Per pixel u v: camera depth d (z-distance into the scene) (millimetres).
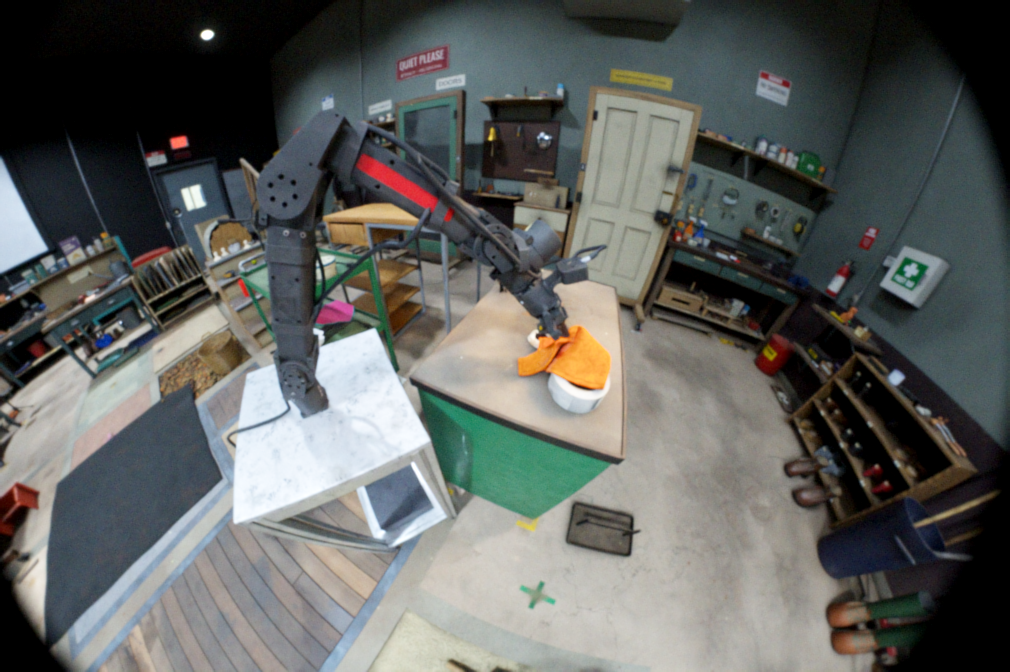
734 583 422
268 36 1791
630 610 476
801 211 1149
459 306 2260
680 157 1338
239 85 2286
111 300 942
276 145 3674
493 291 780
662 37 1032
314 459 280
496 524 828
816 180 858
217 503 627
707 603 402
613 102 1334
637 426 1225
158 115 1323
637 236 1868
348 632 401
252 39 1680
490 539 774
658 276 1985
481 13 1447
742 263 1584
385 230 1416
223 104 2233
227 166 2911
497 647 420
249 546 541
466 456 601
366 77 2297
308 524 307
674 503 817
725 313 1808
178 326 1674
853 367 595
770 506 635
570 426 385
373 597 531
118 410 715
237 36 1443
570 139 2009
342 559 627
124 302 1638
